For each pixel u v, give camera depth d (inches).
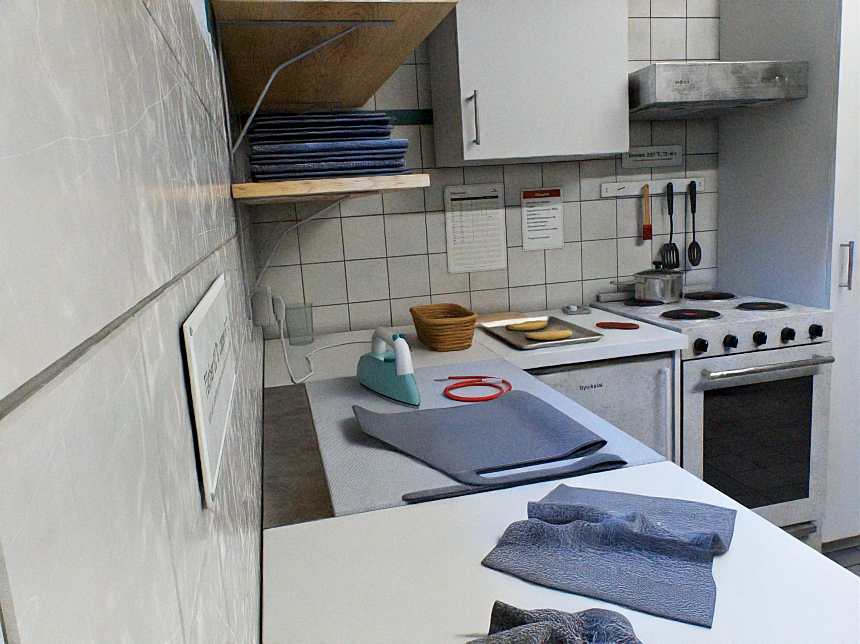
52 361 6.08
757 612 26.74
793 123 87.56
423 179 45.15
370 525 36.08
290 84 68.70
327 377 68.21
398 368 56.82
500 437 46.91
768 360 82.06
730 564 30.22
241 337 37.12
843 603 26.96
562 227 97.92
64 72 7.46
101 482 7.22
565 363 73.59
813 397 84.62
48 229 6.35
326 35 50.13
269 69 60.82
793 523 87.00
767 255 94.60
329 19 45.93
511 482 39.48
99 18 9.54
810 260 87.15
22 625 4.84
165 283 13.04
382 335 60.35
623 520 31.38
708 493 37.29
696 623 26.12
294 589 30.45
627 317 90.50
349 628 27.38
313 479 42.70
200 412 14.45
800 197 87.69
